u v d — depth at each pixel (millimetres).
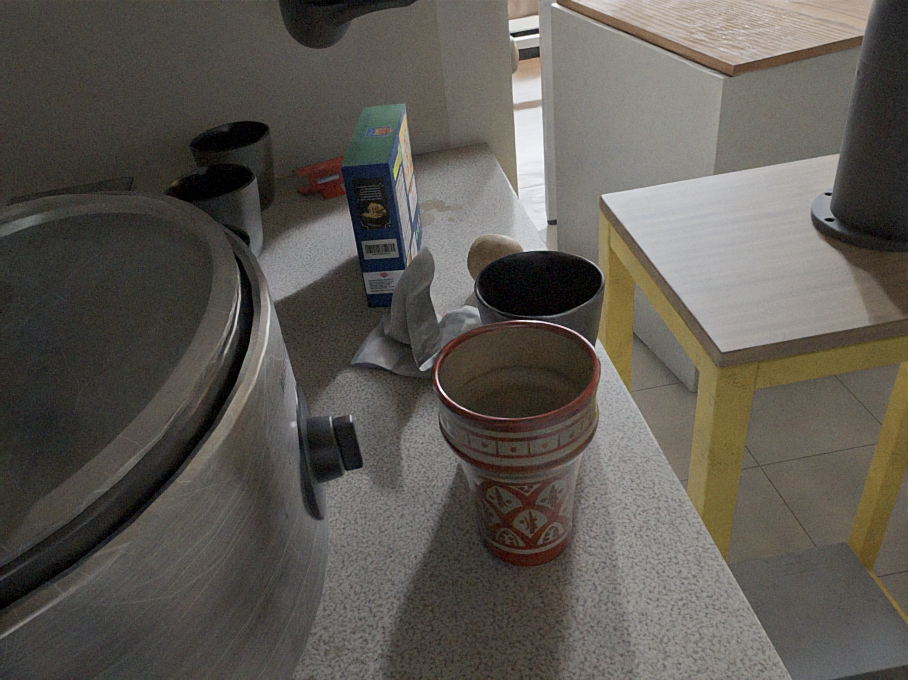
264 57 846
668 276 699
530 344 409
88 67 828
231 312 338
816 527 1503
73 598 243
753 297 656
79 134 866
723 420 643
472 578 420
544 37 2274
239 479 305
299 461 377
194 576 285
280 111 882
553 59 2107
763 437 1714
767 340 607
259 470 322
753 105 1473
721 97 1444
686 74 1529
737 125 1487
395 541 447
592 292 518
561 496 392
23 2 785
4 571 237
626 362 944
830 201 746
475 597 410
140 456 269
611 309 896
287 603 353
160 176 906
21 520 244
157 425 277
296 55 850
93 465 261
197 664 296
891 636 1047
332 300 672
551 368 411
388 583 424
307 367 597
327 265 724
